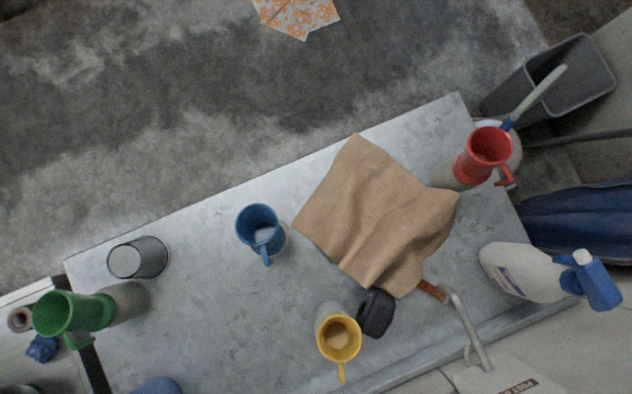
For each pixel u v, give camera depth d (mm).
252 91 1655
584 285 464
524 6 1691
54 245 1596
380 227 672
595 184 1060
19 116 1644
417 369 628
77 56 1667
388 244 634
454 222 709
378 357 688
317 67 1665
